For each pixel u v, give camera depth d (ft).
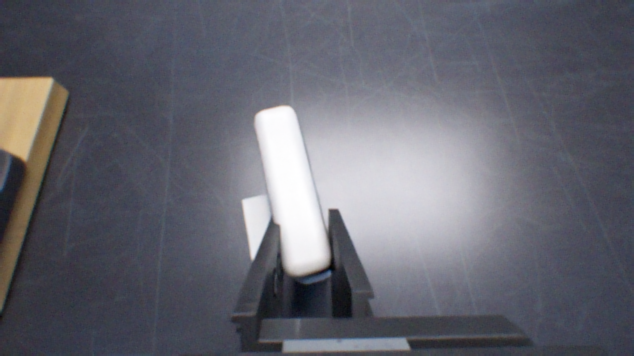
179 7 0.773
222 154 0.638
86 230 0.599
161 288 0.559
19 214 0.585
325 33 0.726
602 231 0.556
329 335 0.202
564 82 0.656
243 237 0.581
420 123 0.641
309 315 0.533
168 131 0.661
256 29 0.740
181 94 0.690
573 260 0.542
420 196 0.591
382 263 0.555
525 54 0.683
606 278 0.531
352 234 0.574
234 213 0.597
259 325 0.207
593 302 0.520
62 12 0.786
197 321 0.538
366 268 0.554
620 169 0.591
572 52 0.679
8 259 0.565
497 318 0.219
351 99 0.666
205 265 0.568
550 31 0.700
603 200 0.573
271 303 0.277
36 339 0.540
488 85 0.662
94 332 0.540
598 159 0.599
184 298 0.551
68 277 0.572
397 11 0.738
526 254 0.549
